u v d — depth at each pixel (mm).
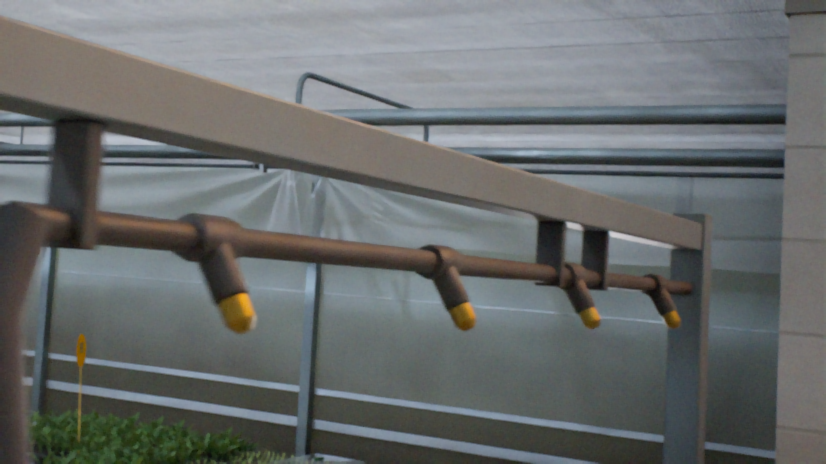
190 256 474
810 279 2812
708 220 1155
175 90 445
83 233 409
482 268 715
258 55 4989
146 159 10403
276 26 4309
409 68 5020
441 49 4602
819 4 2850
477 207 737
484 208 742
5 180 11741
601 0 3631
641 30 4000
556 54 4511
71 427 7442
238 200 10329
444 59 4763
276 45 4717
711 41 4126
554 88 5266
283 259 534
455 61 4779
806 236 2825
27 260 383
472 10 3866
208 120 463
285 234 534
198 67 5388
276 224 9892
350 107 6332
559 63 4682
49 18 4497
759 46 4130
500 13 3881
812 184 2829
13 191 11736
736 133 6321
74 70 398
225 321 473
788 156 2862
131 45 4980
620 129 6426
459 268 679
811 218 2823
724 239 8165
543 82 5124
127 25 4548
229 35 4599
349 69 5135
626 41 4226
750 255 8057
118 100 417
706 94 5161
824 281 2797
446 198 677
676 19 3833
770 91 4966
